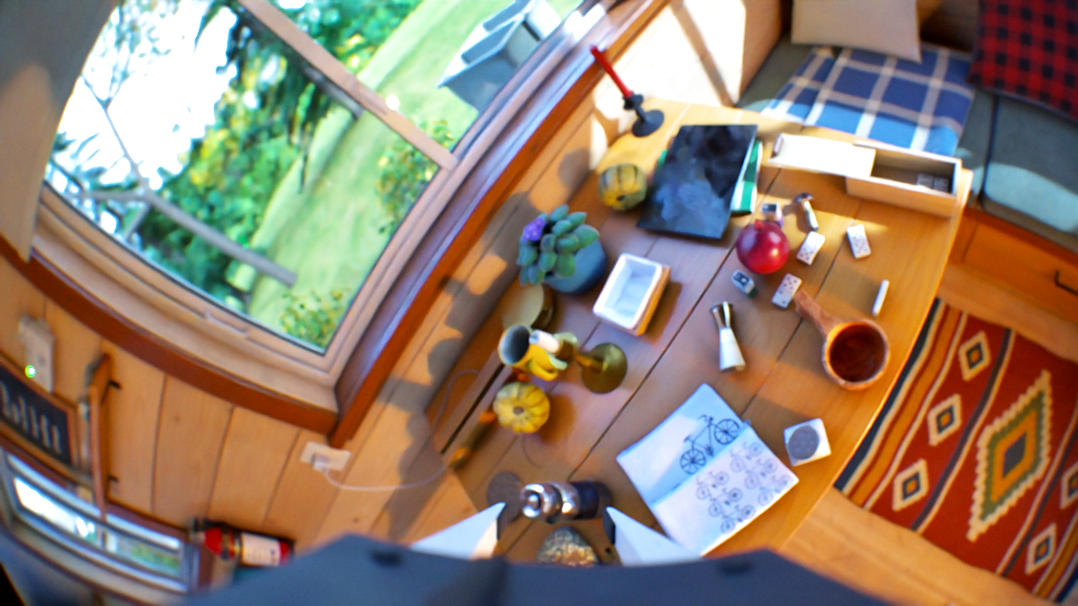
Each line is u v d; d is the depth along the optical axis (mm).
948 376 837
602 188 740
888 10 809
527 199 841
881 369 371
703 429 503
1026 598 321
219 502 498
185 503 424
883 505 773
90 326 252
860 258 499
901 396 900
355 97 617
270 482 598
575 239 657
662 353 606
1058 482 452
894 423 877
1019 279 709
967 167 674
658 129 864
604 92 865
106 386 272
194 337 473
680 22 926
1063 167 498
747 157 669
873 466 851
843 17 924
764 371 505
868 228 510
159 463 379
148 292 402
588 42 833
